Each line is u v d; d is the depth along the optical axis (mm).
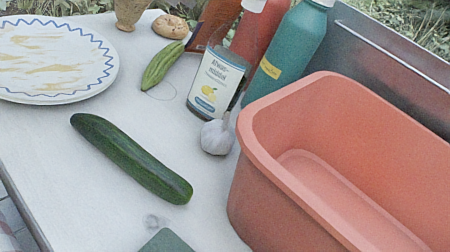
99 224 355
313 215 273
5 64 494
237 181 368
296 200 280
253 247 378
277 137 464
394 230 479
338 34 553
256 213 349
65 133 439
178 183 385
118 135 412
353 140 518
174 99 573
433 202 457
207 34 654
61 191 371
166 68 591
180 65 668
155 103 548
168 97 572
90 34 611
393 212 494
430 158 452
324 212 269
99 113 489
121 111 508
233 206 386
